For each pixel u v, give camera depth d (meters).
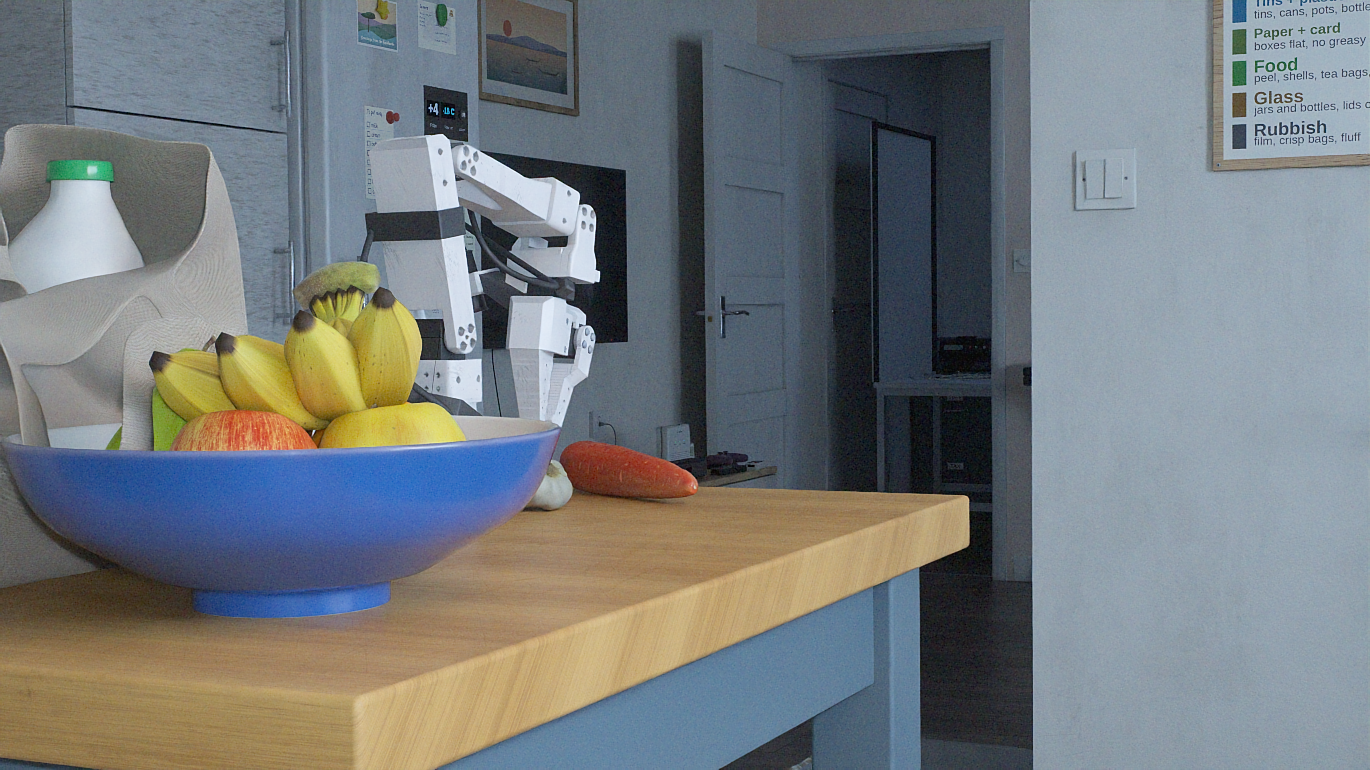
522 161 5.590
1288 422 2.613
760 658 1.177
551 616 0.890
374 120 3.917
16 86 3.299
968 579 7.162
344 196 3.825
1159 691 2.703
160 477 0.810
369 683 0.735
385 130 3.954
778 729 1.205
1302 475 2.608
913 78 9.254
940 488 8.724
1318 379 2.594
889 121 8.893
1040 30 2.736
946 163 9.691
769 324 7.221
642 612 0.925
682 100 6.845
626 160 6.441
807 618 1.250
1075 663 2.752
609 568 1.051
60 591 0.988
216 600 0.900
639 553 1.114
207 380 0.879
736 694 1.144
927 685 5.182
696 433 6.974
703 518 1.294
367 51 3.895
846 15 7.305
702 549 1.129
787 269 7.362
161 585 1.006
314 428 0.916
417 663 0.776
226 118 3.616
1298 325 2.602
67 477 0.831
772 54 7.197
